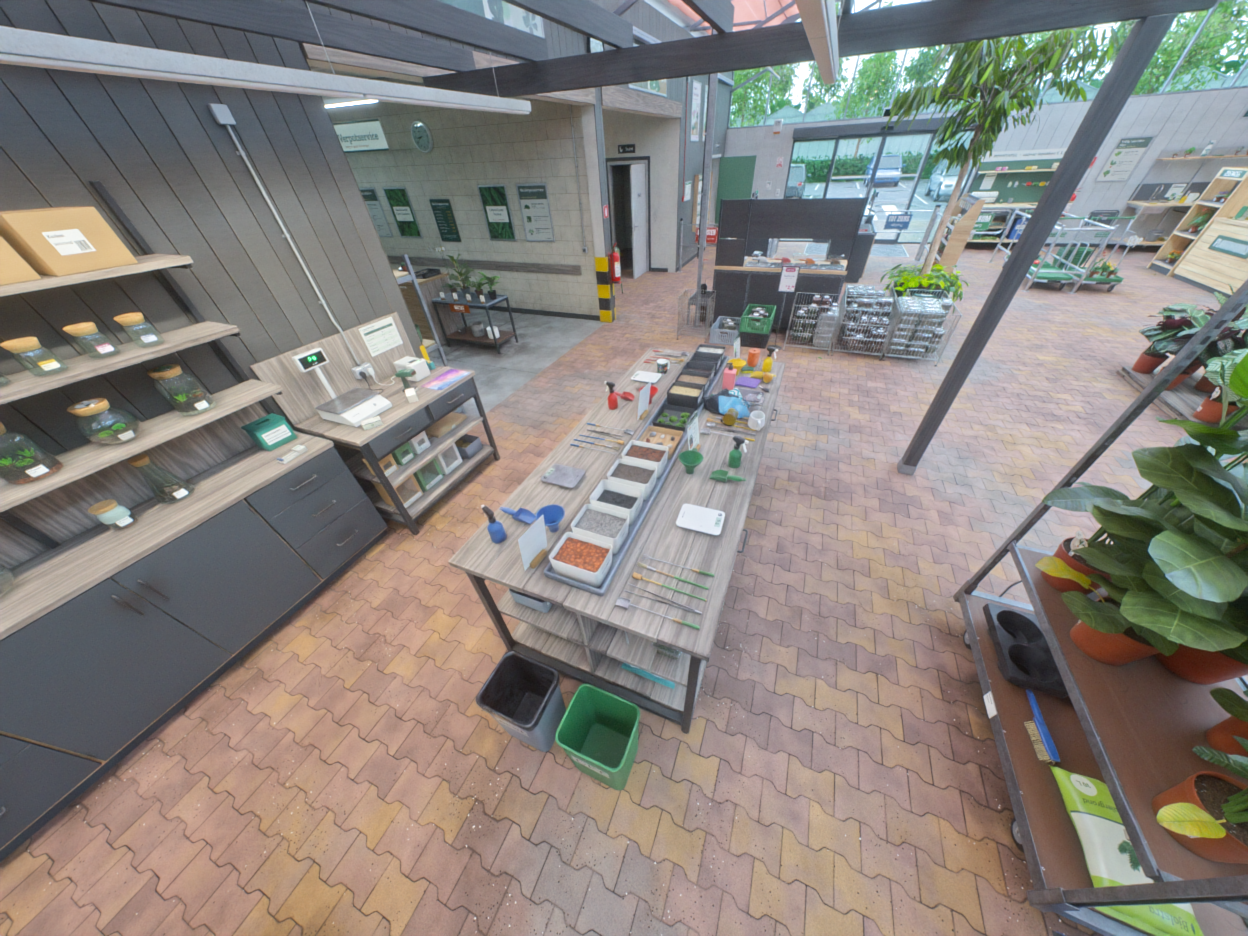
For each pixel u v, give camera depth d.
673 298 7.624
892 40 1.978
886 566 2.615
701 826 1.649
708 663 2.168
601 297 6.430
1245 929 1.268
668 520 1.763
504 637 2.070
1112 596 1.235
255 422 2.340
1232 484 1.132
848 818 1.650
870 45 2.014
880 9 1.935
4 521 1.691
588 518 1.666
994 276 7.828
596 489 1.782
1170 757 1.251
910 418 3.990
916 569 2.587
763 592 2.499
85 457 1.739
